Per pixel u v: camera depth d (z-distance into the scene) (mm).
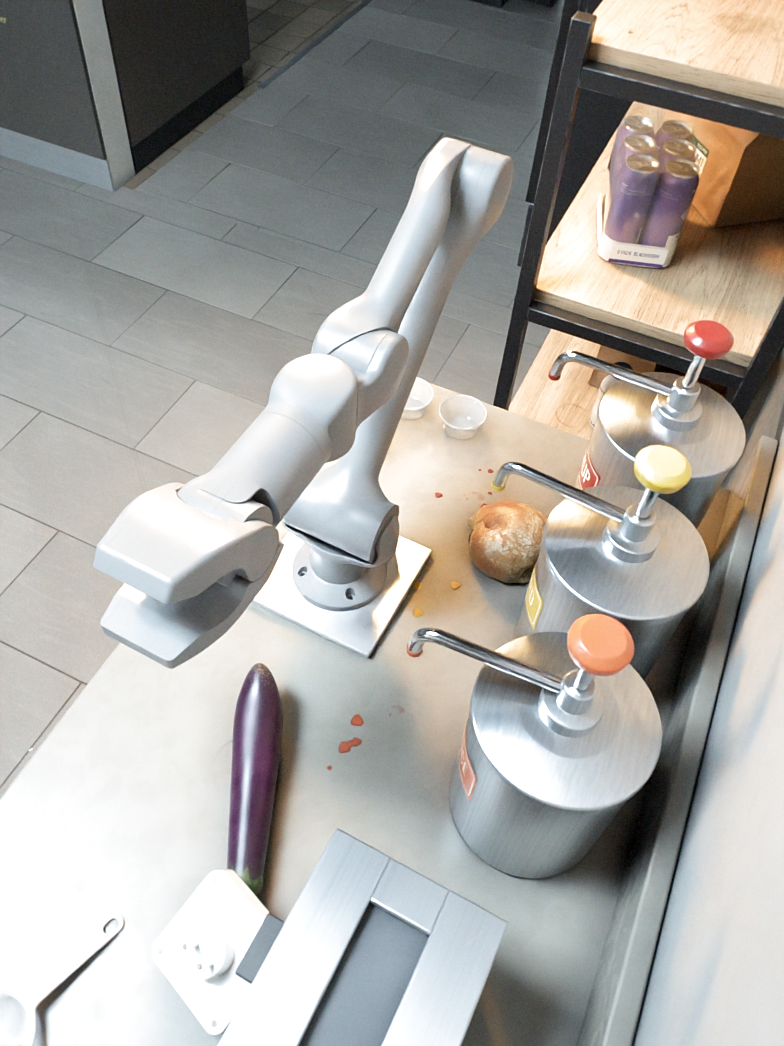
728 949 498
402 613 941
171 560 540
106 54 2775
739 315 1289
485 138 3408
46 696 1841
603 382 1560
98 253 2829
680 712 815
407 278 743
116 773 816
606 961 704
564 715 640
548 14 4185
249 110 3467
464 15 4137
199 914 694
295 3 4141
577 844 702
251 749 792
